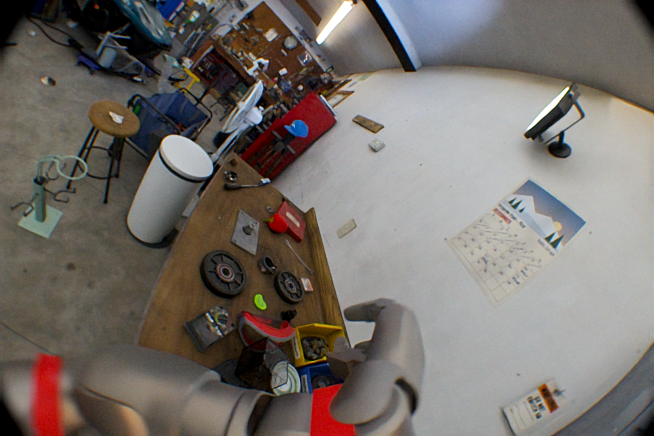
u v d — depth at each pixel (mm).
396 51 1633
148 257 961
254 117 1225
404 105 1366
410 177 908
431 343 478
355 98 2254
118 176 960
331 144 1771
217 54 3387
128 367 70
